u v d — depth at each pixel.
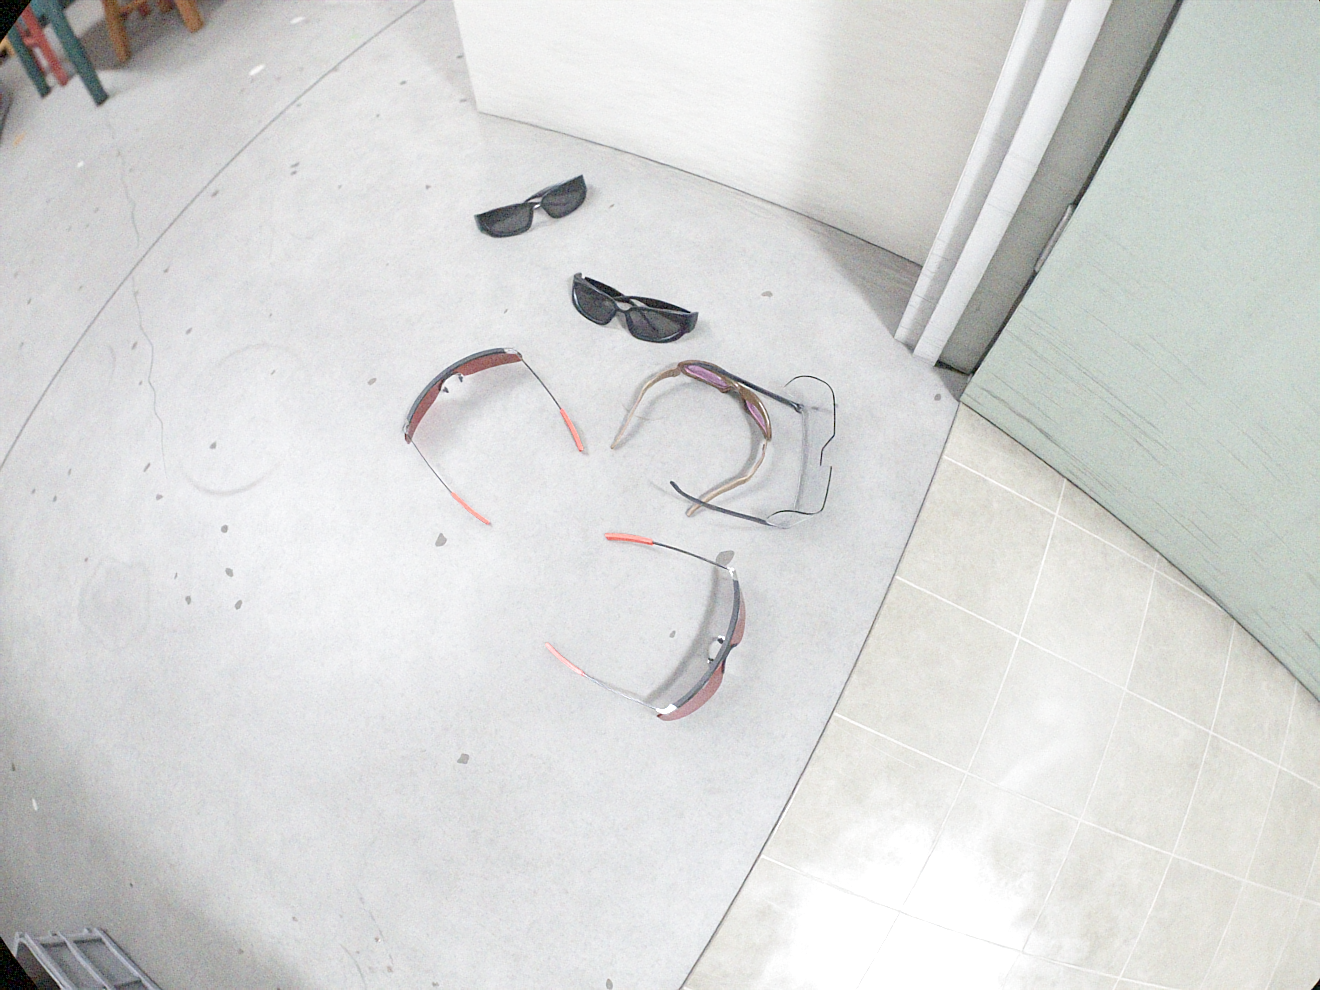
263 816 0.591
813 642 0.674
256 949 0.530
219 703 0.635
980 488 0.731
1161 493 0.634
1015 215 0.567
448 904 0.570
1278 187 0.322
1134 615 0.673
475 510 0.724
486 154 0.934
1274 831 0.556
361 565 0.699
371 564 0.700
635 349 0.799
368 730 0.634
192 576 0.689
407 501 0.727
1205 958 0.504
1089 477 0.704
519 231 0.865
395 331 0.812
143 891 0.538
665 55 0.744
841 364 0.794
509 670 0.662
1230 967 0.492
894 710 0.642
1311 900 0.507
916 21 0.558
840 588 0.695
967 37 0.544
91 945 0.464
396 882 0.575
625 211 0.884
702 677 0.613
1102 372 0.586
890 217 0.810
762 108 0.756
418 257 0.857
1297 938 0.488
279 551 0.703
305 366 0.795
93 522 0.711
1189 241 0.417
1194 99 0.328
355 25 1.129
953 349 0.769
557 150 0.934
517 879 0.583
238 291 0.847
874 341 0.807
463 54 1.051
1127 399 0.585
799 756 0.632
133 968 0.483
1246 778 0.589
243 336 0.816
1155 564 0.696
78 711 0.615
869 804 0.608
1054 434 0.698
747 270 0.845
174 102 1.078
